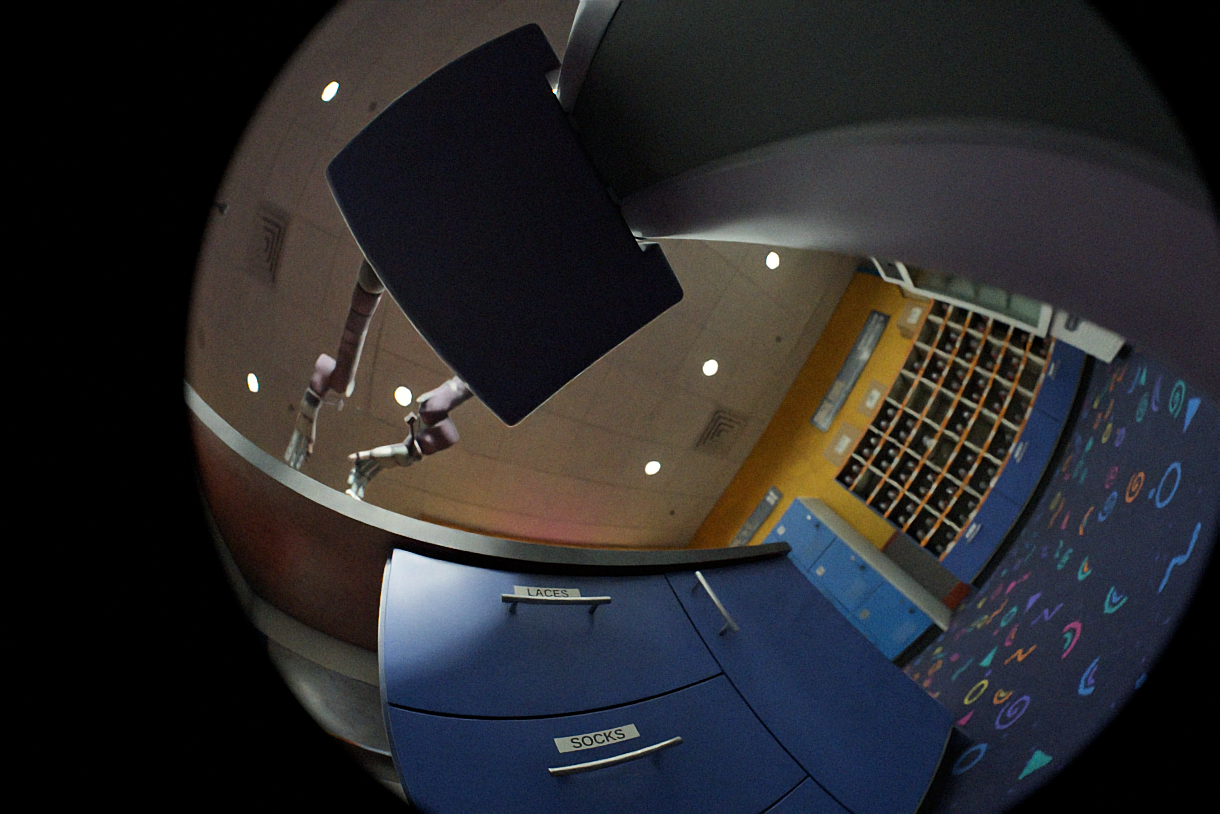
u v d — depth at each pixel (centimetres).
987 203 5.9
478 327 29.5
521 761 9.9
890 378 286.8
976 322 230.4
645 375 268.0
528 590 34.5
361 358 131.0
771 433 373.2
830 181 10.4
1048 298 6.1
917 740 22.6
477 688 15.8
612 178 29.0
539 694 20.1
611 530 318.6
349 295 112.3
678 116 14.1
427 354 163.7
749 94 9.7
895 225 9.4
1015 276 6.6
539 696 19.8
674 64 10.9
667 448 313.1
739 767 18.6
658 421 294.3
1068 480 92.9
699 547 385.6
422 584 22.9
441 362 171.8
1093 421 87.9
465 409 193.1
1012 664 35.4
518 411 35.8
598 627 35.4
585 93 19.3
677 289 41.3
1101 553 30.1
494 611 27.6
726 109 11.3
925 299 272.9
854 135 7.9
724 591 57.8
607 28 10.9
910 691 38.0
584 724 19.0
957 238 7.6
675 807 10.4
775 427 372.1
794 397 367.3
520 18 91.7
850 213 10.7
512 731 13.2
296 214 56.3
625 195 29.5
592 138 25.5
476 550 33.0
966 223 6.9
